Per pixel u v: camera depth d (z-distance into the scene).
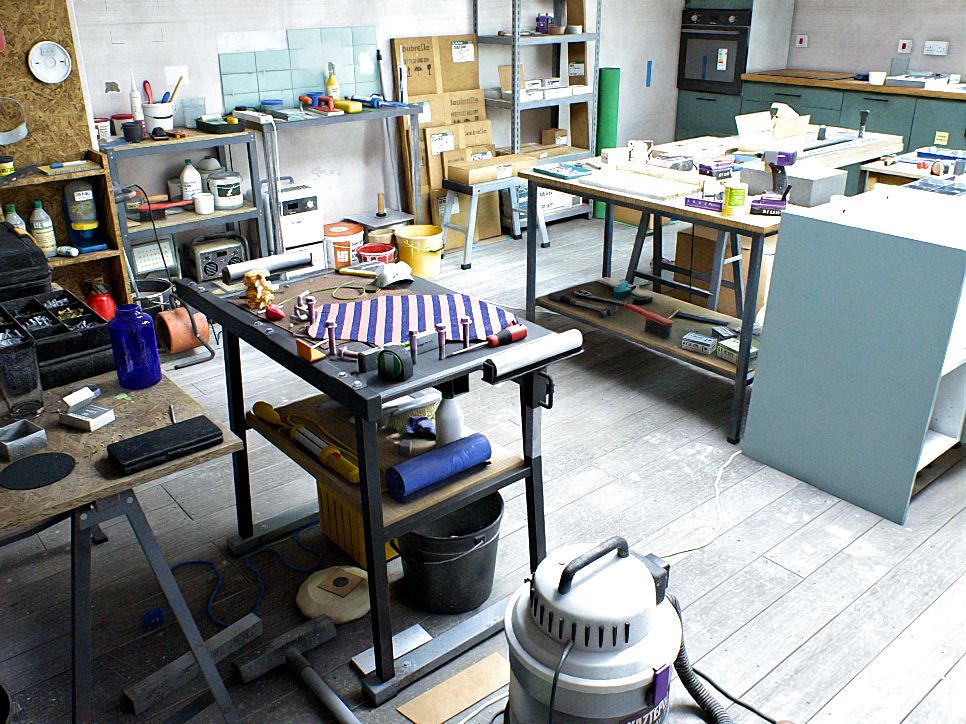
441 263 5.129
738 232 2.855
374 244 4.862
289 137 4.822
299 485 2.873
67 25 3.064
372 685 1.995
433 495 2.016
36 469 1.503
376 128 5.168
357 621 2.259
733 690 2.026
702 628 2.222
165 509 2.748
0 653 2.156
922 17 5.845
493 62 5.585
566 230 5.785
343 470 2.056
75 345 1.818
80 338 1.820
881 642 2.167
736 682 2.049
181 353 3.912
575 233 5.715
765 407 2.920
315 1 4.678
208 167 4.421
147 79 4.239
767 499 2.773
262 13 4.510
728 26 6.330
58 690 2.042
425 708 1.979
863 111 4.342
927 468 2.938
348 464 2.063
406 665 2.047
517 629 1.684
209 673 1.791
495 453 2.193
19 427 1.601
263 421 2.364
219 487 2.865
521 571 2.445
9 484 1.458
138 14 4.122
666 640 1.646
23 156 3.100
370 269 2.494
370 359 1.831
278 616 2.277
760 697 2.005
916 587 2.362
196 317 3.779
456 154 5.306
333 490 2.045
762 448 2.963
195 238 4.435
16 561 2.507
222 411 3.376
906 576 2.406
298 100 4.780
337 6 4.770
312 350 1.864
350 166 5.132
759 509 2.721
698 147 3.973
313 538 2.598
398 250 4.862
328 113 4.484
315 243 4.893
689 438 3.146
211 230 4.690
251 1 4.454
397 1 5.001
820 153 3.988
